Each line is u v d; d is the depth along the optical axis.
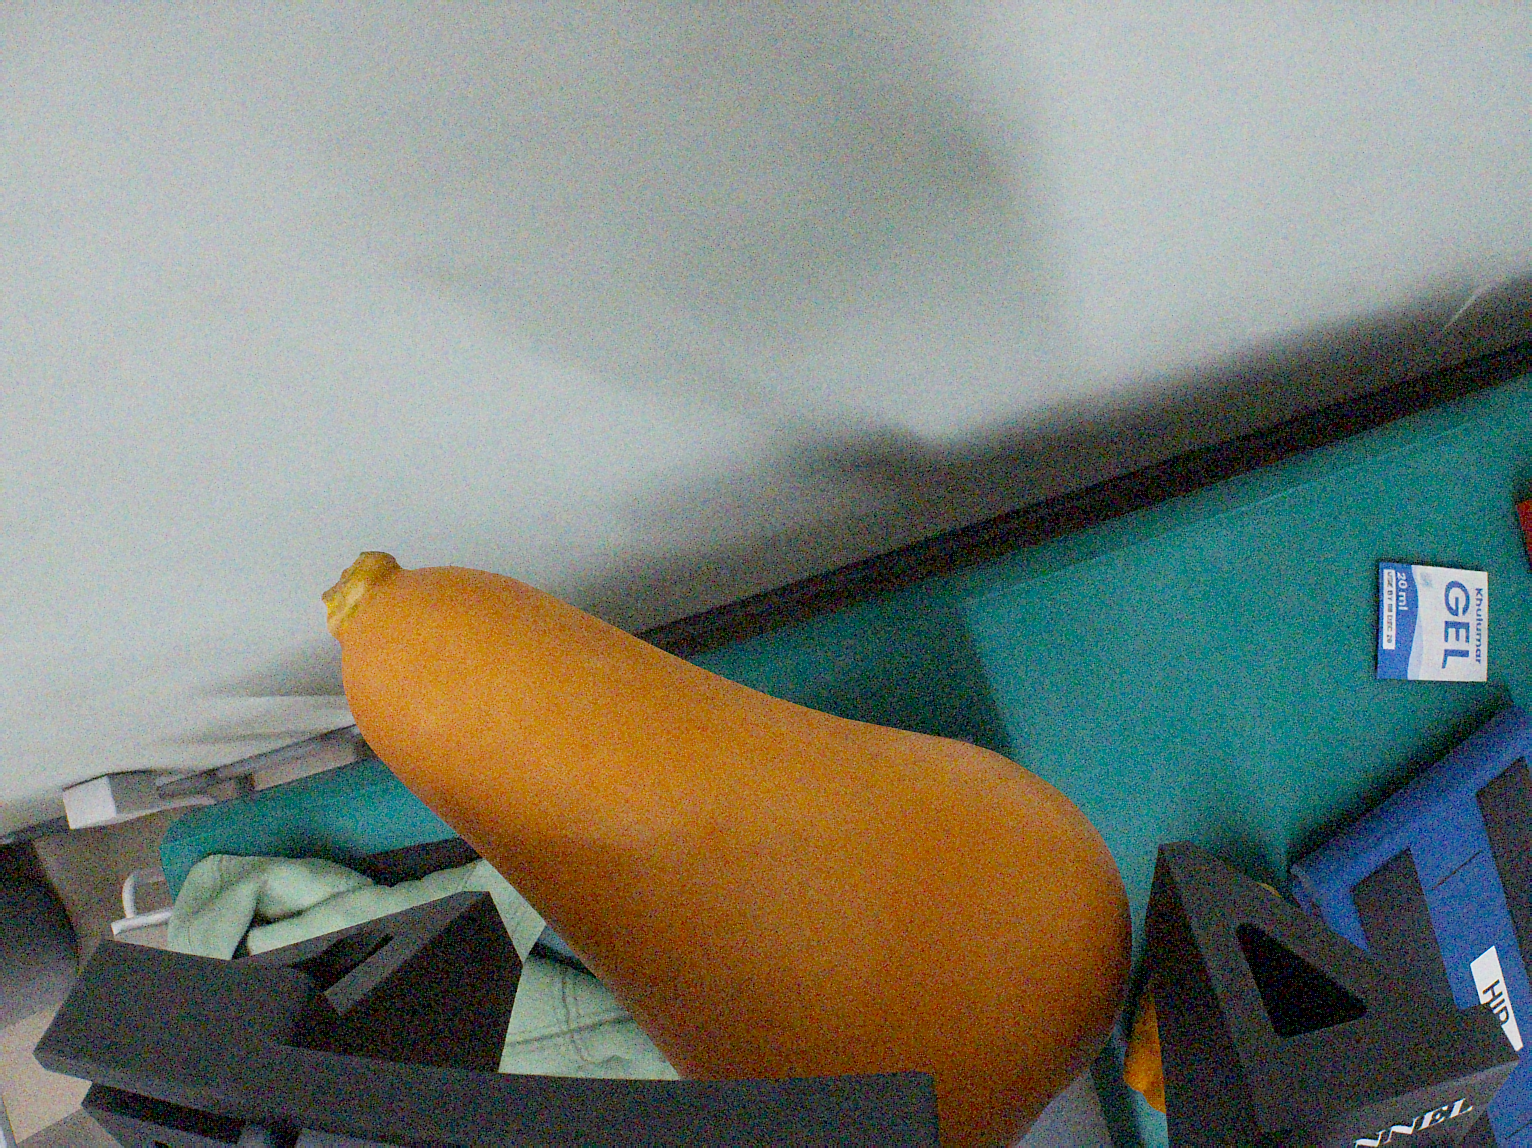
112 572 0.296
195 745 0.792
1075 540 0.465
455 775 0.110
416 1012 0.095
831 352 0.344
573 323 0.254
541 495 0.405
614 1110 0.063
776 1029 0.099
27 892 1.064
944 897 0.101
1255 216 0.318
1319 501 0.443
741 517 0.589
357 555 0.396
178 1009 0.071
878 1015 0.097
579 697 0.111
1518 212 0.384
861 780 0.112
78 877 1.120
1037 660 0.444
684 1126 0.061
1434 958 0.374
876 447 0.517
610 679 0.114
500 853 0.112
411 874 0.448
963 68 0.185
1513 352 0.977
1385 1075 0.074
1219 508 0.451
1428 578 0.428
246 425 0.237
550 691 0.111
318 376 0.228
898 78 0.183
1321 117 0.240
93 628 0.347
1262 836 0.425
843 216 0.241
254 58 0.114
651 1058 0.408
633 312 0.260
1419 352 0.785
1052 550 0.462
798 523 0.672
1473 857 0.381
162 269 0.154
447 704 0.110
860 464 0.546
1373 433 0.463
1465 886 0.380
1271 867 0.423
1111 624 0.444
